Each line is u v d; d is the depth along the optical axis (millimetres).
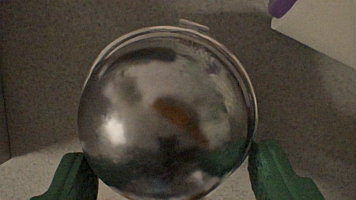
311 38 98
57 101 158
